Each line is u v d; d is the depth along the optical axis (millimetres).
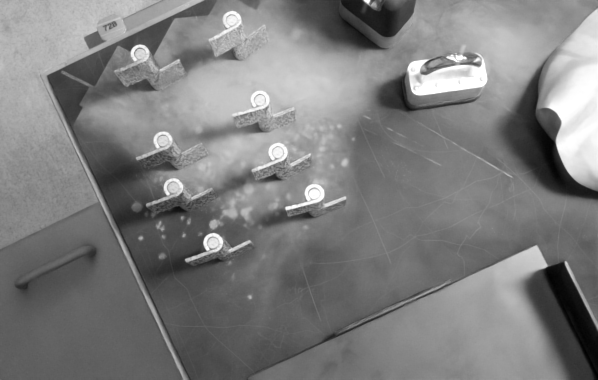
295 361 756
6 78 1859
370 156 785
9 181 1827
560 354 753
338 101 793
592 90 721
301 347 761
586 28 790
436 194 779
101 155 789
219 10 807
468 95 769
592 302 763
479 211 776
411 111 790
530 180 779
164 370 1251
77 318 1264
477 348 755
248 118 725
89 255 1277
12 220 1815
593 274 766
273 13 806
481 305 760
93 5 1880
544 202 776
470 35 799
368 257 772
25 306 1268
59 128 1841
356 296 767
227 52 801
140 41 804
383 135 787
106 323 1262
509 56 796
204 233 777
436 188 779
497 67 795
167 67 758
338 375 753
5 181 1827
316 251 773
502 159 782
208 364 761
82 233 1282
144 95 797
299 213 730
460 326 758
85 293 1269
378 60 797
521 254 766
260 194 781
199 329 765
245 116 716
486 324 757
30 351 1258
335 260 772
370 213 777
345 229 776
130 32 810
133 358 1254
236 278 771
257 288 769
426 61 717
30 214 1816
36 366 1255
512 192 778
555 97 724
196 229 778
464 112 789
